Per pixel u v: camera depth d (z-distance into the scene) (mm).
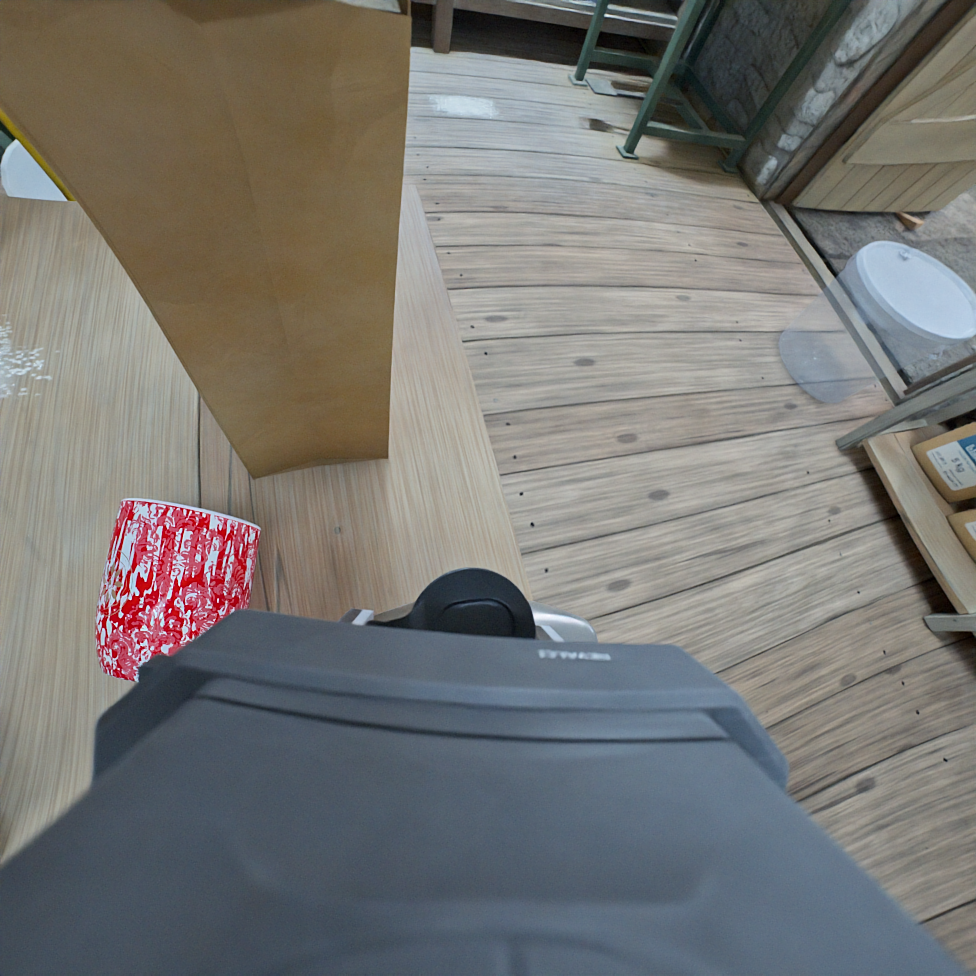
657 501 1098
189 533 216
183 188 123
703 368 1301
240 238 146
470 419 366
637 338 1291
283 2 92
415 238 434
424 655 75
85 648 254
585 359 1221
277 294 177
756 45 1717
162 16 92
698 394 1259
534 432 1106
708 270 1504
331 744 50
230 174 124
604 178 1611
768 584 1070
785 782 68
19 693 240
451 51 1836
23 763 229
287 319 192
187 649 63
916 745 981
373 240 161
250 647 68
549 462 1083
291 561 302
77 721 239
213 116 109
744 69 1773
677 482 1130
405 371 373
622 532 1054
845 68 1461
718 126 1927
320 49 100
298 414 265
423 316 397
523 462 1070
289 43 98
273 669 63
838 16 1423
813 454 1271
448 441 356
